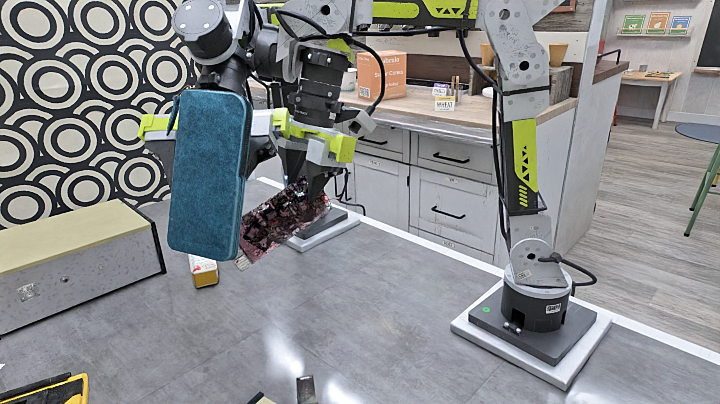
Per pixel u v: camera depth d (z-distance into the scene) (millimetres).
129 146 1152
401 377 641
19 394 615
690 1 4536
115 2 1051
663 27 4719
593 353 675
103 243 812
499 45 537
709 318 1987
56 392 604
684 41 4669
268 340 719
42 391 599
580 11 1797
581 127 2030
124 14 1070
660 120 4968
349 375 647
